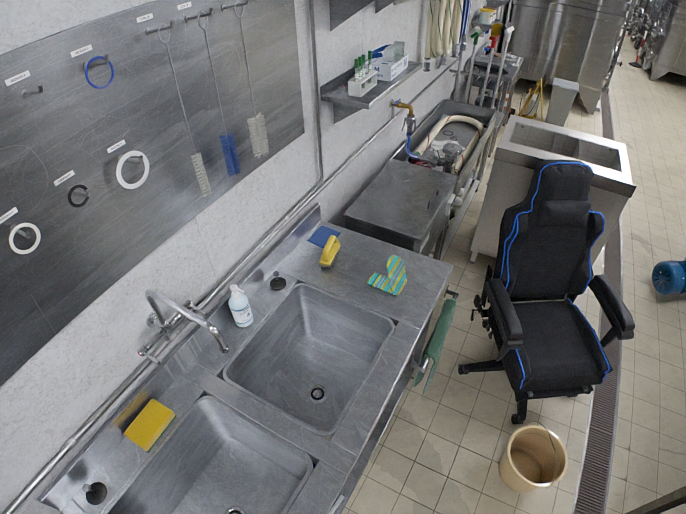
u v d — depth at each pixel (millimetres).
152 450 1068
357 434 1100
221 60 995
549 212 1628
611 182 1900
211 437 1325
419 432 1960
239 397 1195
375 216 1876
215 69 989
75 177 752
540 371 1676
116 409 1084
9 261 674
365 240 1712
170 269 1121
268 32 1110
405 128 2589
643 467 1701
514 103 5058
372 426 1116
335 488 991
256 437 1221
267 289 1523
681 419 1854
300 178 1609
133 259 967
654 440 1794
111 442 1047
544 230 1721
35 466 859
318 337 1755
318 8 1301
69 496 940
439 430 1961
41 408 843
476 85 3698
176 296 1181
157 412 1111
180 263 1151
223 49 985
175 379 1239
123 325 1022
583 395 2037
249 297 1489
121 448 1069
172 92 897
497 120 3503
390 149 2461
